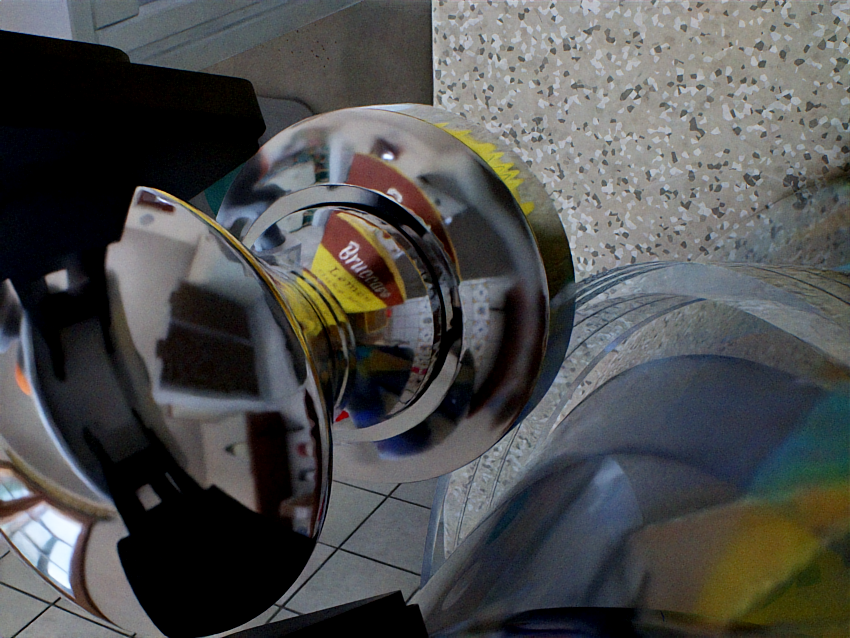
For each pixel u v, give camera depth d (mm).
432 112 162
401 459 174
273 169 166
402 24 1315
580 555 177
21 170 110
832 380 200
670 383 225
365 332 147
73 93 103
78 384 108
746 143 310
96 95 105
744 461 184
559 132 337
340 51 1378
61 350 108
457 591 194
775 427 191
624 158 331
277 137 167
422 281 152
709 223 328
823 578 154
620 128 326
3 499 120
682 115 315
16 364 111
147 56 607
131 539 113
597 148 333
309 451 108
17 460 115
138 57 601
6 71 98
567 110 332
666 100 315
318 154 161
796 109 298
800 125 300
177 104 113
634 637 156
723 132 311
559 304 161
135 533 113
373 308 148
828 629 146
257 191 168
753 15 291
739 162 314
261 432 107
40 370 110
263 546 113
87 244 108
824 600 150
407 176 155
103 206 108
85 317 107
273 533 112
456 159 154
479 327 156
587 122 331
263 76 1458
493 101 343
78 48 116
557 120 335
